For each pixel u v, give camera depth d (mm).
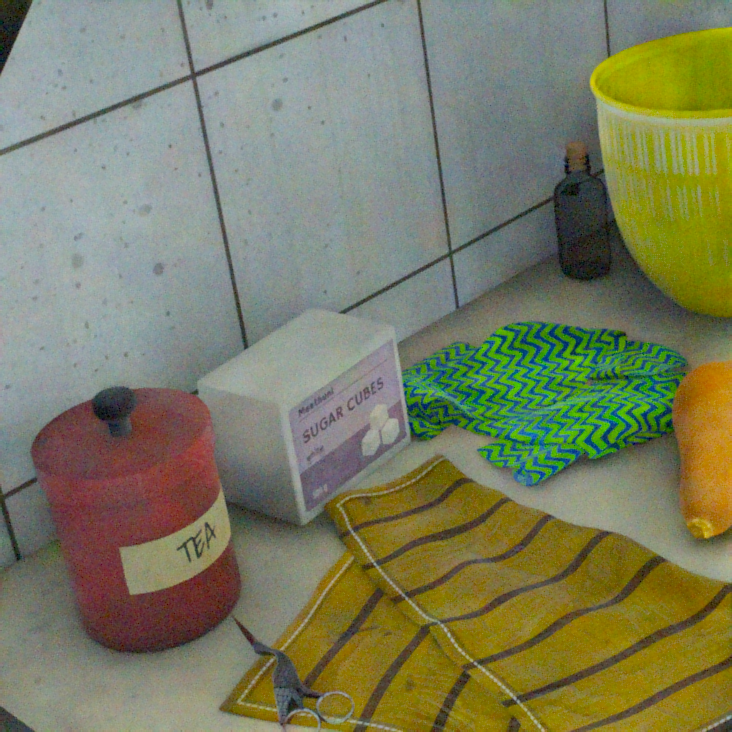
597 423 984
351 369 977
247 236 1060
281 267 1088
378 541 936
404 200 1154
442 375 1102
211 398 972
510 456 1002
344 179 1108
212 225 1038
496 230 1232
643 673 801
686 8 1330
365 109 1106
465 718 793
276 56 1041
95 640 894
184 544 859
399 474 1009
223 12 1003
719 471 895
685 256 1081
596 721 773
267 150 1054
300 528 971
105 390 867
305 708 812
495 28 1177
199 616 880
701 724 761
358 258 1136
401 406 1024
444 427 1048
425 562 912
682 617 834
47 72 926
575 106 1261
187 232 1025
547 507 951
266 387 954
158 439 857
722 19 1369
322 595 898
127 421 866
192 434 856
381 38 1101
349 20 1077
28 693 865
